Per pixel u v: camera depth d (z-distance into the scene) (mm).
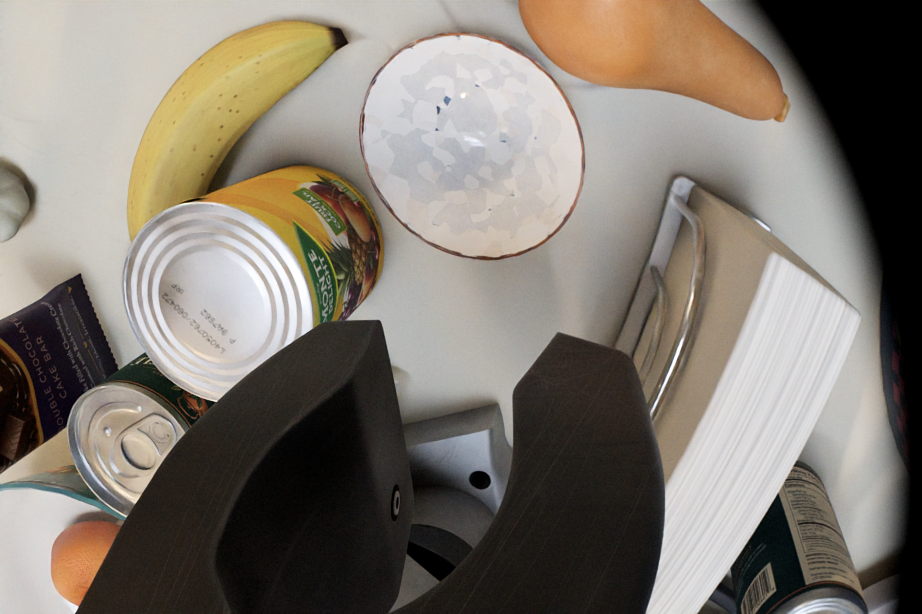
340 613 145
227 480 106
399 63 220
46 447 493
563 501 80
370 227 281
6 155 387
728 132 174
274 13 265
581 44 160
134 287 263
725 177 185
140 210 316
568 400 95
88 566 438
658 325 195
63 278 411
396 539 156
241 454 110
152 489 111
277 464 111
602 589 68
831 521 173
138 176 312
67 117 352
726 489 143
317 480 121
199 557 98
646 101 192
